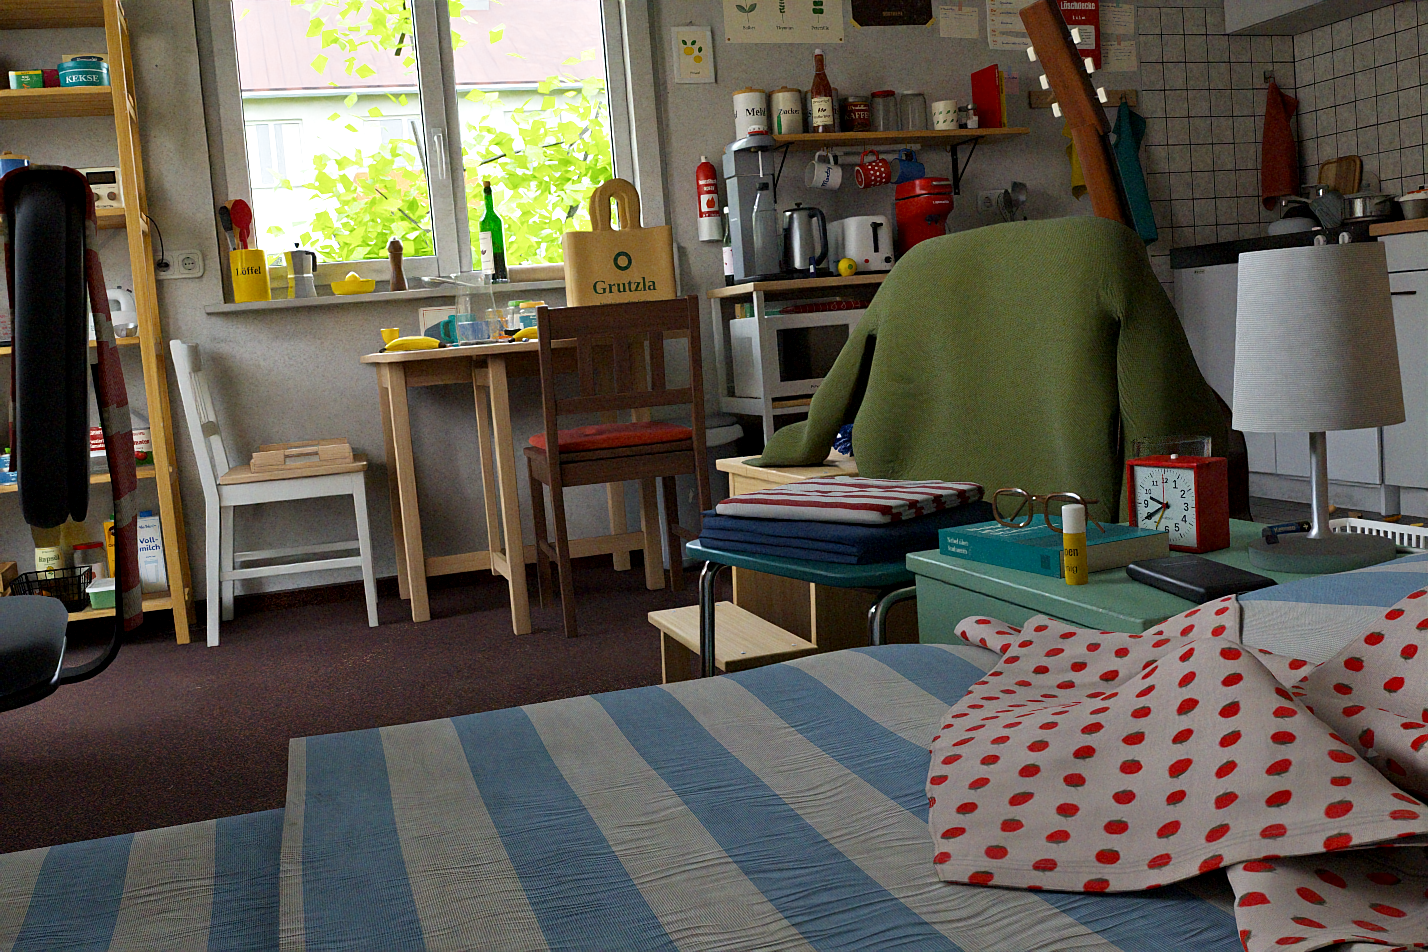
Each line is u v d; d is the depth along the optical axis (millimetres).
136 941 615
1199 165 4983
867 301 4246
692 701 810
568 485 3378
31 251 1230
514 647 3305
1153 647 790
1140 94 4881
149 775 2461
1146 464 1283
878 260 4203
